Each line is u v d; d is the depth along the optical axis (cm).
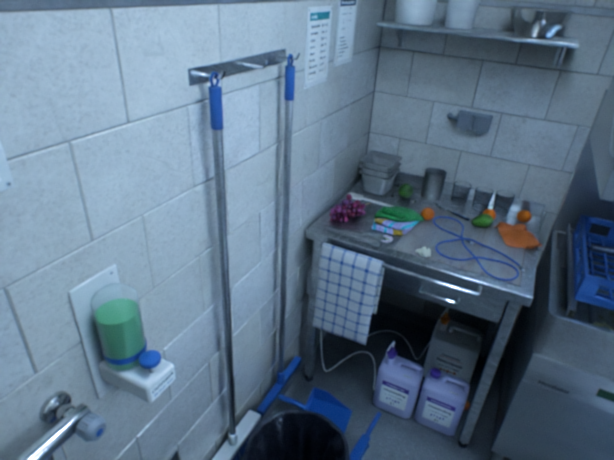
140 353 93.2
